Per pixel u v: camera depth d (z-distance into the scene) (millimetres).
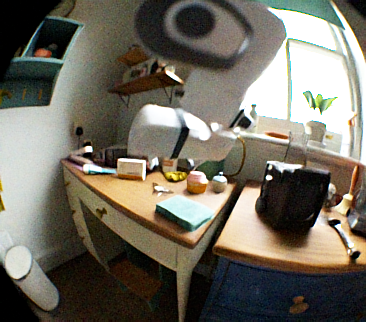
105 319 285
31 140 315
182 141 207
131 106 820
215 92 144
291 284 152
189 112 182
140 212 246
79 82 502
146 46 78
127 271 508
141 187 368
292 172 191
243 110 172
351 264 96
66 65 356
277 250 166
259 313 187
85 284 441
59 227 526
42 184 421
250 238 196
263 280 171
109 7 305
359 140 427
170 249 240
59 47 228
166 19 55
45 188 443
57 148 501
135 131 167
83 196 403
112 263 712
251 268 177
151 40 71
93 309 306
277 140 498
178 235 204
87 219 484
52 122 427
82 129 604
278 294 163
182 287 273
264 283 171
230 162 630
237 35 77
